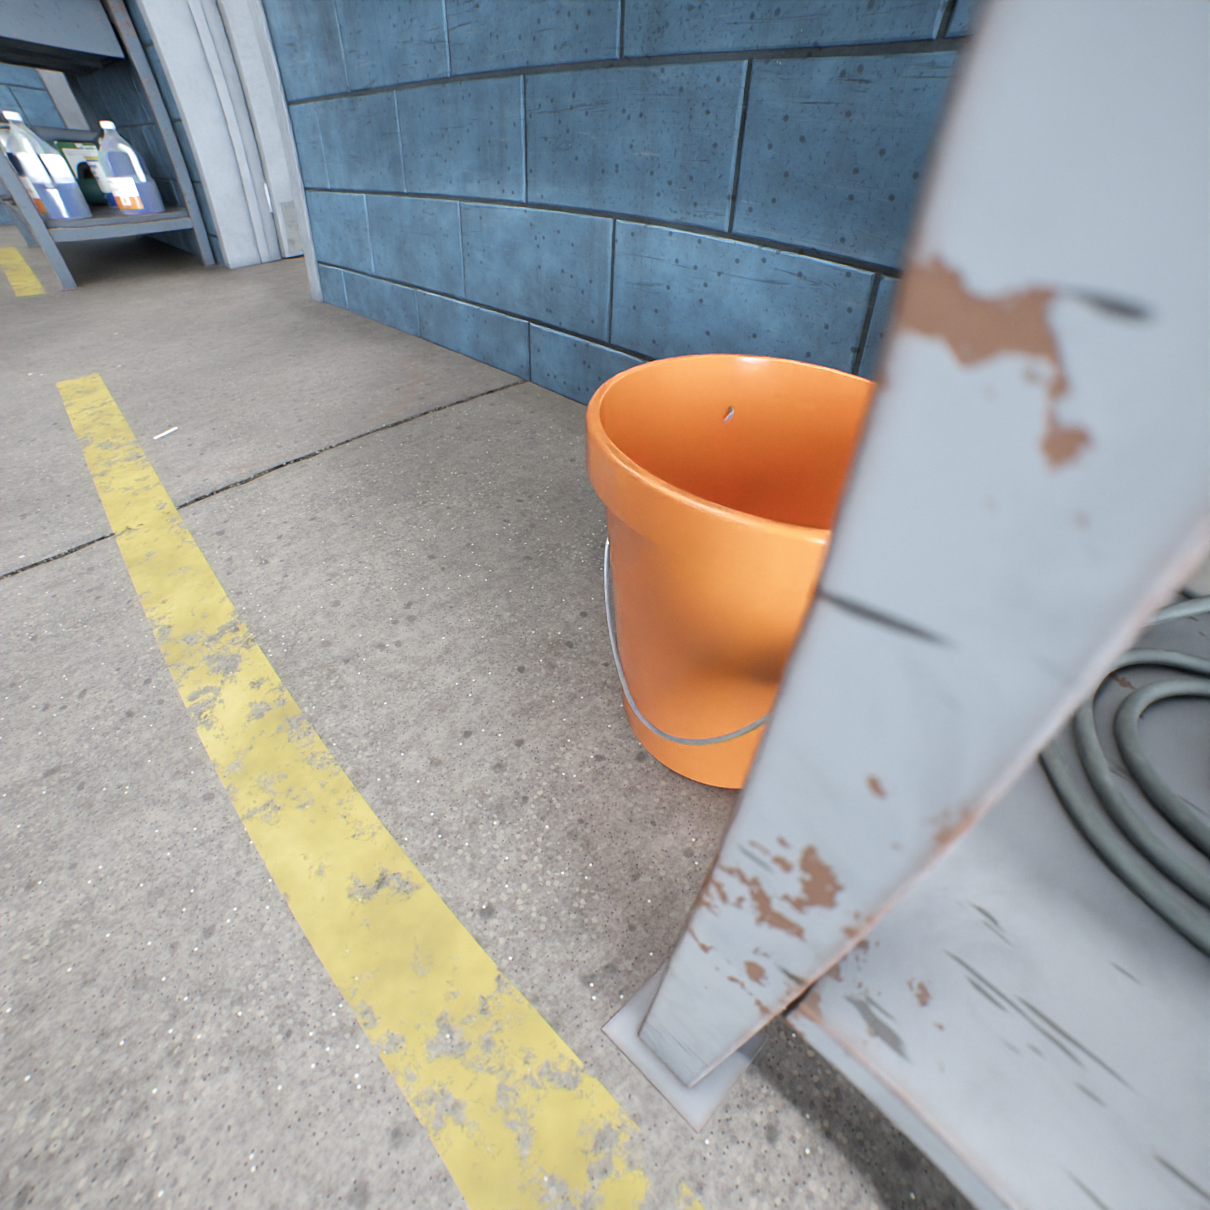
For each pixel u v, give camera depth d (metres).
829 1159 0.287
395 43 0.946
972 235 0.057
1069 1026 0.162
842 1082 0.314
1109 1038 0.160
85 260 2.502
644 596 0.375
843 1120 0.300
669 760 0.477
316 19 1.078
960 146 0.054
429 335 1.310
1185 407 0.051
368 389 1.100
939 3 0.447
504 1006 0.347
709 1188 0.278
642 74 0.664
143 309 1.702
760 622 0.327
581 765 0.493
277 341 1.363
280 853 0.416
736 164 0.647
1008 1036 0.160
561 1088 0.312
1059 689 0.072
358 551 0.707
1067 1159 0.140
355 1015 0.336
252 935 0.368
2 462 0.886
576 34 0.697
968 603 0.077
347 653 0.579
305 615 0.619
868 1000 0.169
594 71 0.707
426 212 1.112
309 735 0.502
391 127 1.065
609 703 0.544
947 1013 0.165
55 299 1.847
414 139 1.033
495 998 0.350
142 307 1.724
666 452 0.487
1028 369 0.059
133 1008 0.329
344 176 1.271
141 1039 0.317
